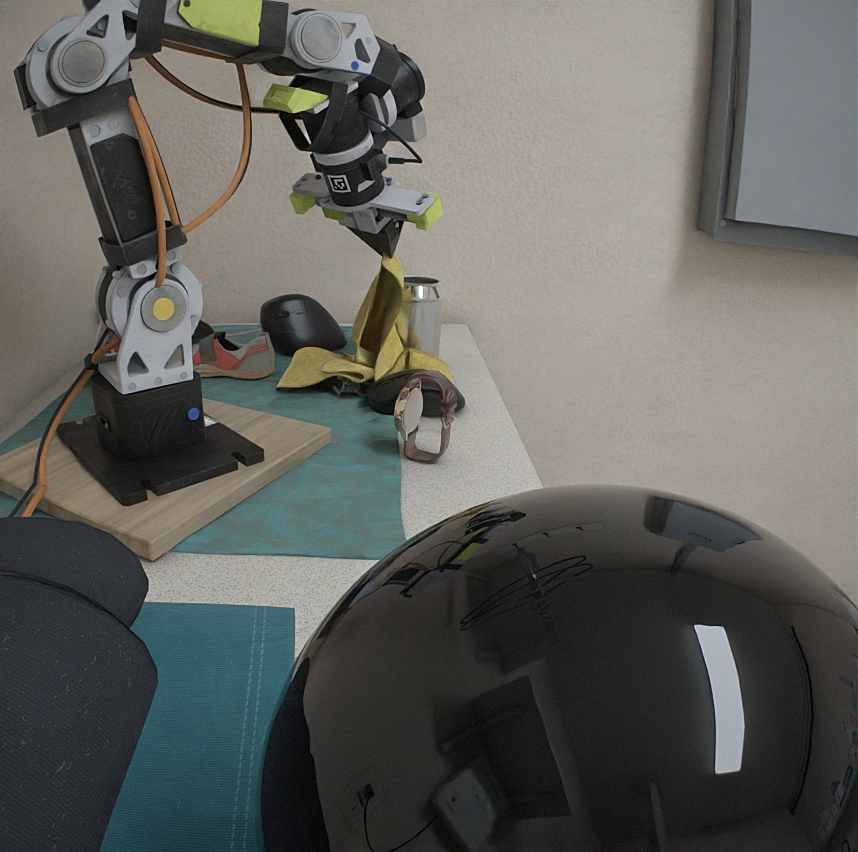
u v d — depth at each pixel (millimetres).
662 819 69
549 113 967
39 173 707
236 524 500
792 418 1203
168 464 530
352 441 646
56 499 486
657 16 910
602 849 68
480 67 933
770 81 846
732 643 82
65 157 772
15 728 156
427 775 79
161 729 258
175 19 438
